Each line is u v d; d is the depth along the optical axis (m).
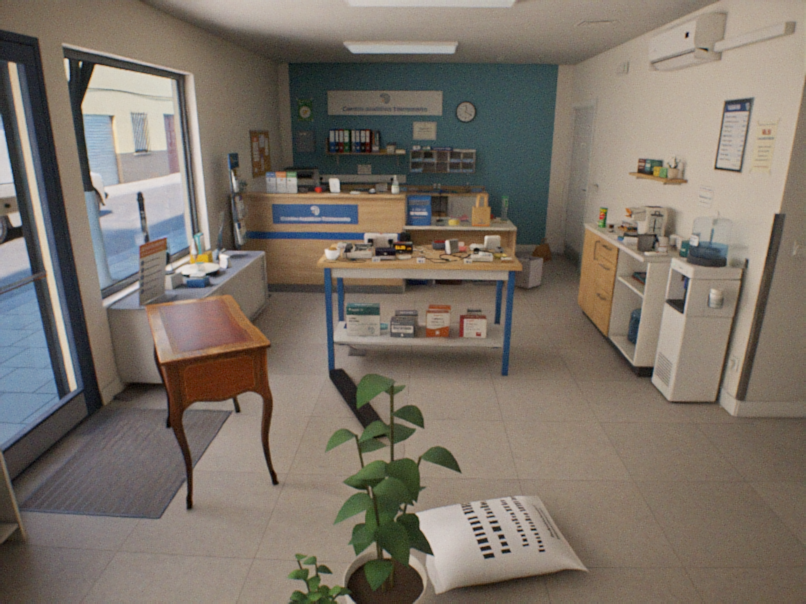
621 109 5.459
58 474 2.729
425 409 3.457
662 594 2.045
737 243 3.378
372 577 1.616
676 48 3.797
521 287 6.198
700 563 2.195
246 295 4.718
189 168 4.895
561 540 2.225
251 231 5.709
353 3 3.750
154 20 3.965
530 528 2.211
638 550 2.273
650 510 2.521
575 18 4.300
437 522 2.308
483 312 5.327
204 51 4.908
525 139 7.543
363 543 1.694
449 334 4.121
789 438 3.117
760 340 3.207
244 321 2.738
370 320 4.050
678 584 2.091
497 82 7.317
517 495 2.634
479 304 5.573
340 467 2.848
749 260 3.246
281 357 4.229
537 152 7.594
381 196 5.500
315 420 3.311
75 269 3.141
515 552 2.114
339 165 7.734
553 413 3.415
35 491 2.589
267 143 6.948
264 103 6.818
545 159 7.621
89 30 3.181
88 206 5.706
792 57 2.828
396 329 4.030
